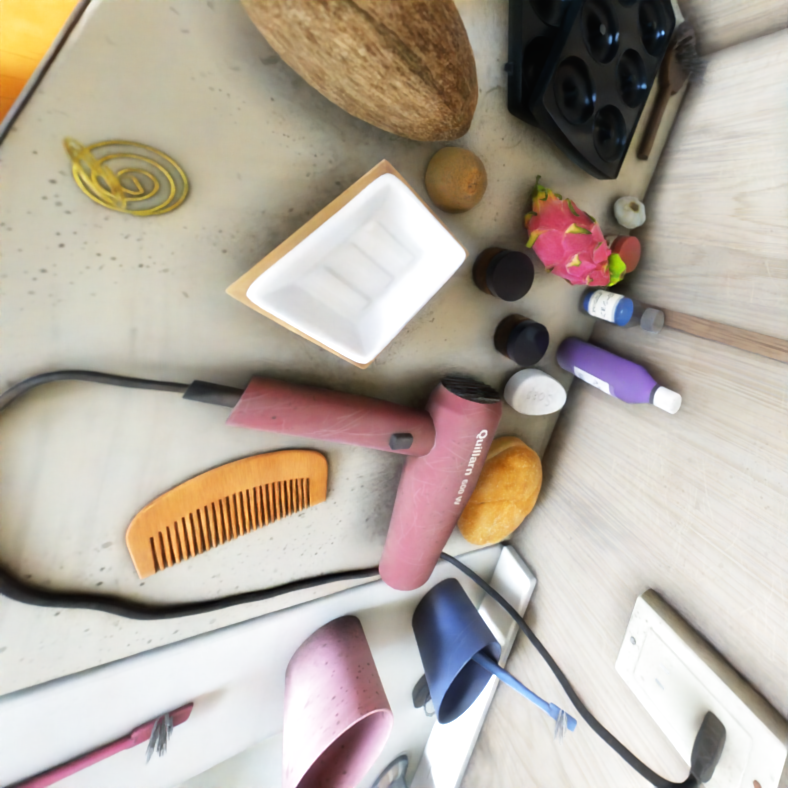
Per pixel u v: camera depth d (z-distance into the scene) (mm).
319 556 276
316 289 218
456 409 271
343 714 236
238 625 249
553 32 308
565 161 376
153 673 218
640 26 374
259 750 408
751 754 230
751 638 270
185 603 222
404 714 378
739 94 460
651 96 463
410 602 352
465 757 376
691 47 466
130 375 184
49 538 177
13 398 156
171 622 219
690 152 481
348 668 262
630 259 437
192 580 222
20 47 533
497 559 436
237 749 263
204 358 204
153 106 171
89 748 204
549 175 364
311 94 213
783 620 262
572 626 363
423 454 268
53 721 191
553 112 300
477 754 382
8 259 152
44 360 164
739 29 472
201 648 233
